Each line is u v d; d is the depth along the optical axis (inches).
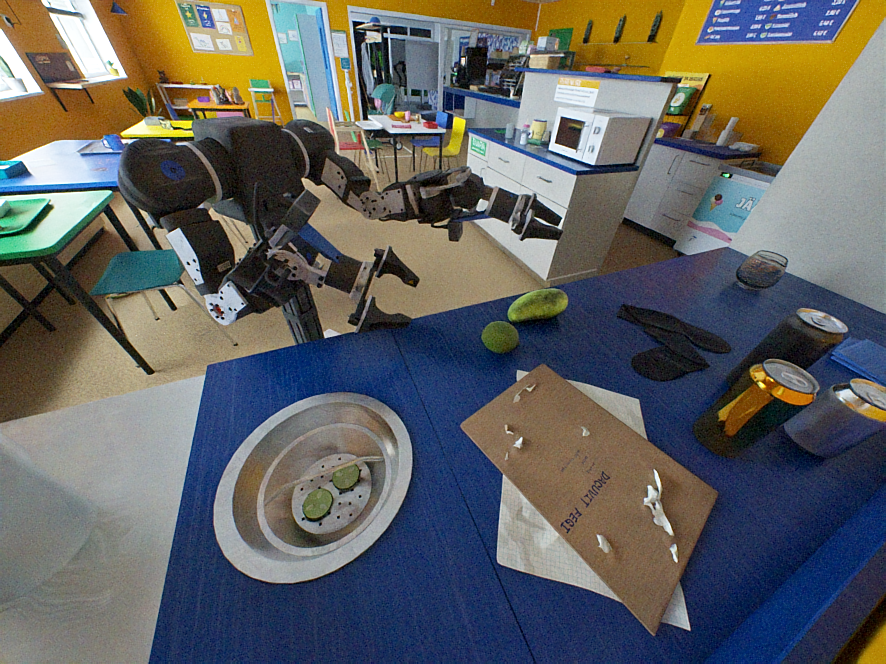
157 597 12.62
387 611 12.14
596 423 19.07
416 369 21.79
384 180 175.70
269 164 23.05
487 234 123.42
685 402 20.95
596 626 12.16
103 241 104.24
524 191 93.34
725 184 101.11
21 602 12.28
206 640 11.26
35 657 11.22
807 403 14.28
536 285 99.08
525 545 14.06
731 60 111.67
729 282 34.14
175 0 208.94
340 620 11.86
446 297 91.01
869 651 9.22
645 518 15.08
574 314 27.89
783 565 14.09
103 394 59.47
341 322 79.68
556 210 83.04
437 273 101.14
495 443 17.66
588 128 74.85
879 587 10.45
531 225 21.36
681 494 16.10
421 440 17.71
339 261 18.22
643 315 28.01
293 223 15.80
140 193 17.99
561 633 11.95
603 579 13.18
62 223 50.56
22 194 63.98
